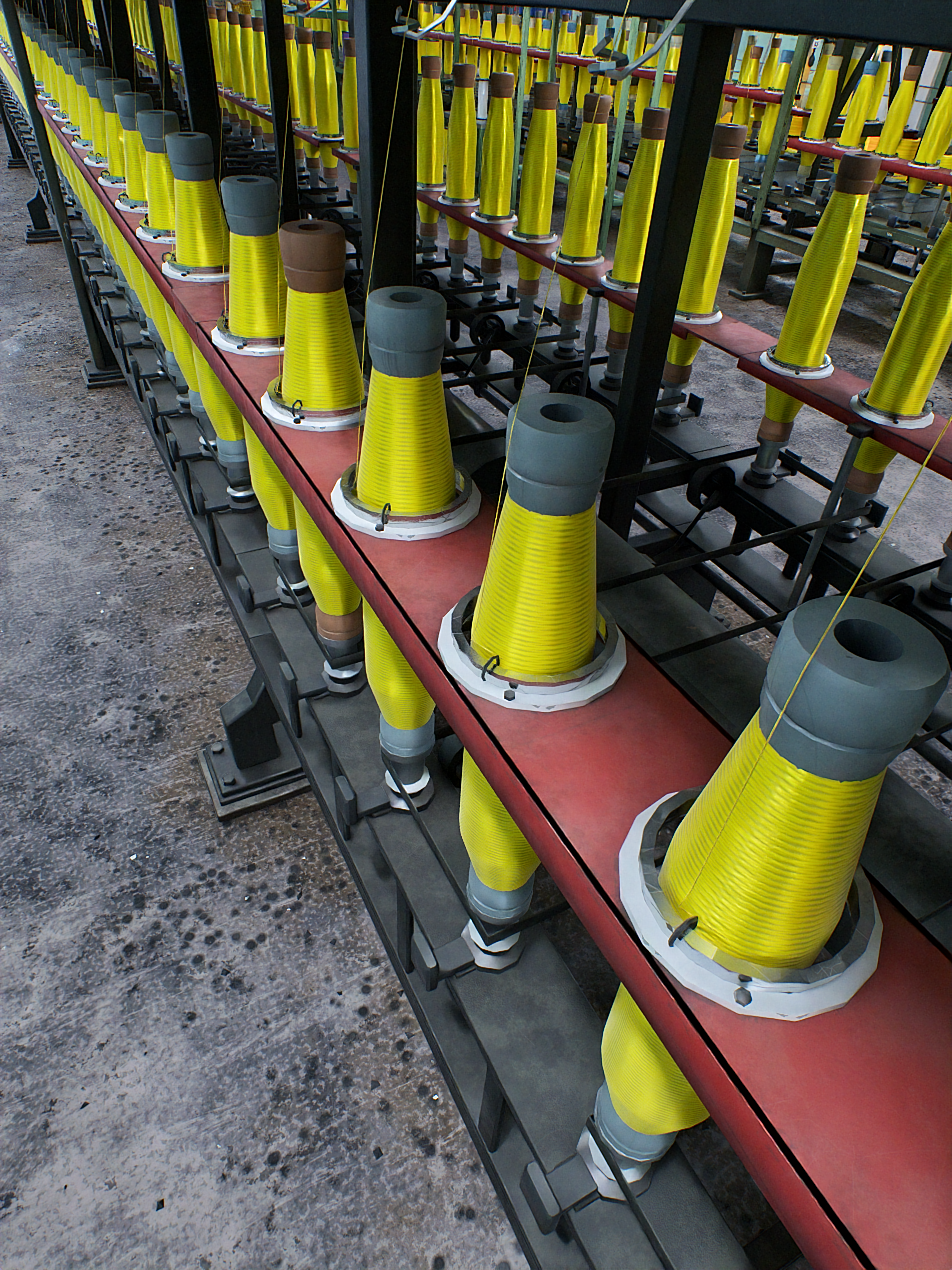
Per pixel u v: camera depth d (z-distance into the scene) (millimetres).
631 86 4807
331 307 594
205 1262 814
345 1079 955
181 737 1361
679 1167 525
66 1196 851
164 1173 872
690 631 905
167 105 3570
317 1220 846
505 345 1557
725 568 1338
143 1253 817
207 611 1628
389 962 1071
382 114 798
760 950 288
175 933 1087
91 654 1510
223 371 729
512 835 491
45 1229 829
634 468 1270
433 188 1956
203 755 1309
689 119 956
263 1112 923
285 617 947
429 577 479
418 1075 963
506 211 1736
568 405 356
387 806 732
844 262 1032
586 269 1483
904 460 2330
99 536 1817
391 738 674
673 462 1337
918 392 988
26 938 1071
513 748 376
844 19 283
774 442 1205
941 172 2627
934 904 659
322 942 1088
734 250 4139
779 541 1209
